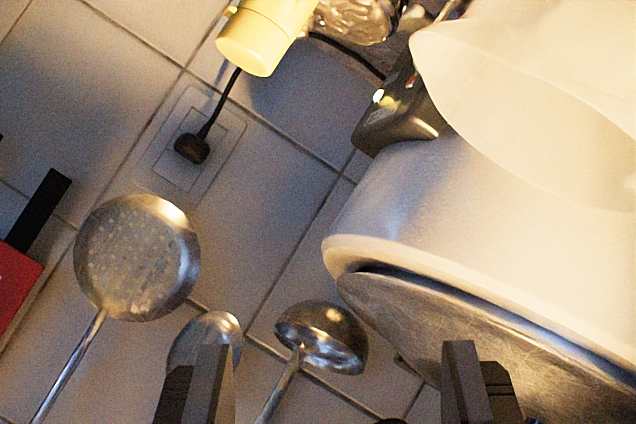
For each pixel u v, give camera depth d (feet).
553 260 2.022
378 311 2.551
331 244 2.512
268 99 3.602
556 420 2.266
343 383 3.606
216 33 3.566
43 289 3.337
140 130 3.467
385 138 2.502
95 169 3.414
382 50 3.350
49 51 3.396
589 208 2.047
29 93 3.368
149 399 3.410
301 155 3.622
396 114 2.390
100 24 3.452
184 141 3.368
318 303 3.305
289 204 3.597
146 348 3.420
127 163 3.447
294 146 3.617
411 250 2.181
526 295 2.011
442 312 2.236
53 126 3.384
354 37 2.347
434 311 2.270
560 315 1.986
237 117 3.539
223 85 3.560
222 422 0.706
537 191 2.095
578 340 2.031
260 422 3.421
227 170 3.543
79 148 3.404
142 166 3.434
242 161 3.560
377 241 2.272
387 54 3.357
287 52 3.634
